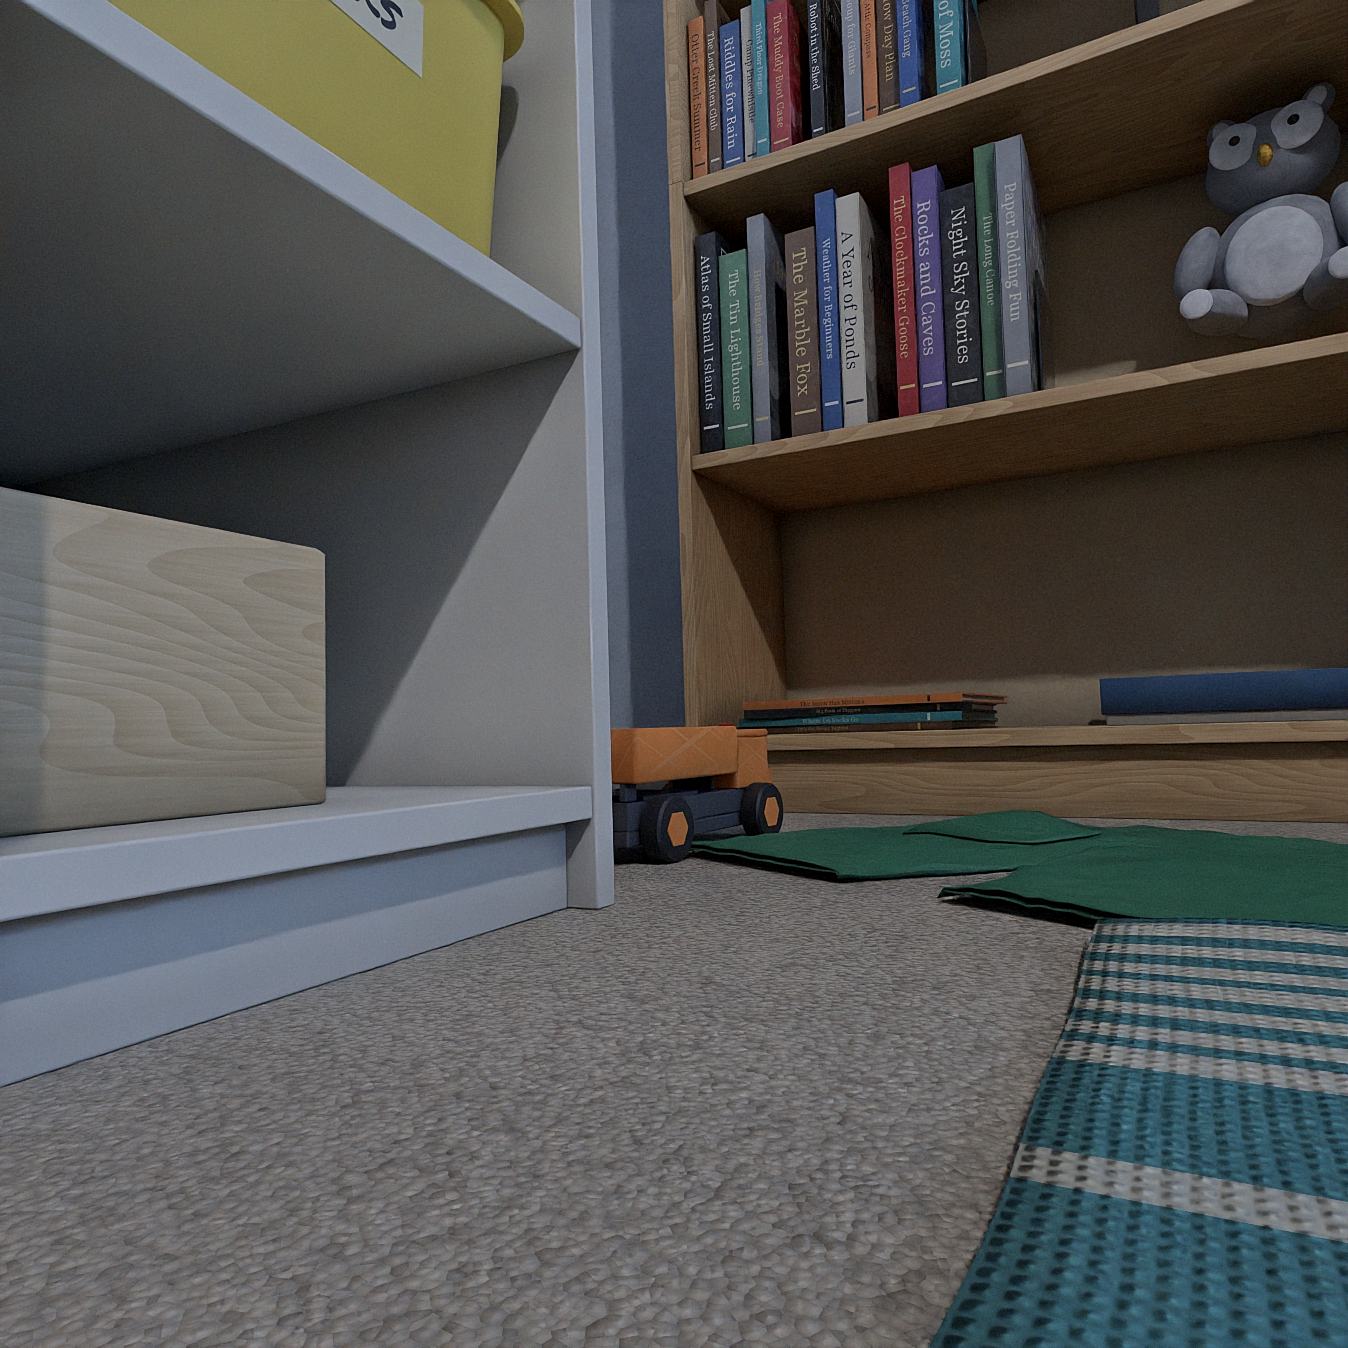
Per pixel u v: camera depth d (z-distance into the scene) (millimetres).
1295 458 1112
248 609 415
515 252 574
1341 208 969
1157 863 573
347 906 396
